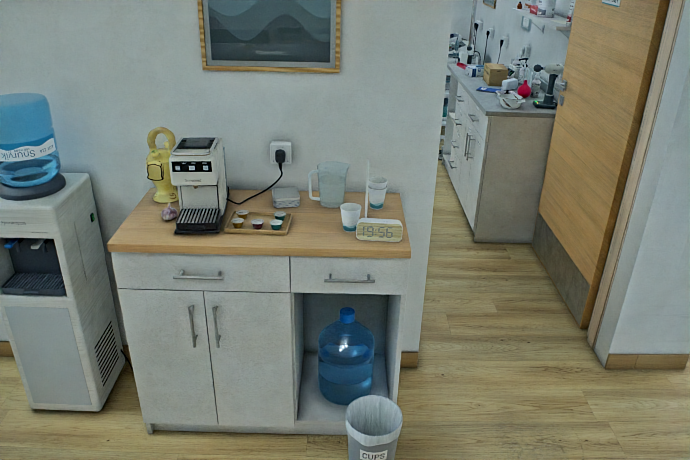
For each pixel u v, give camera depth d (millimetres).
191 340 2055
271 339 2053
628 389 2599
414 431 2353
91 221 2249
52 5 1982
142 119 2172
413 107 2156
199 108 2155
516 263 3618
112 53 2060
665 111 2245
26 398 2442
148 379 2138
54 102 2140
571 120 3172
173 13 1999
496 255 3705
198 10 1979
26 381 2289
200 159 1845
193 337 1995
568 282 3167
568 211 3194
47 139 1970
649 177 2362
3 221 1960
